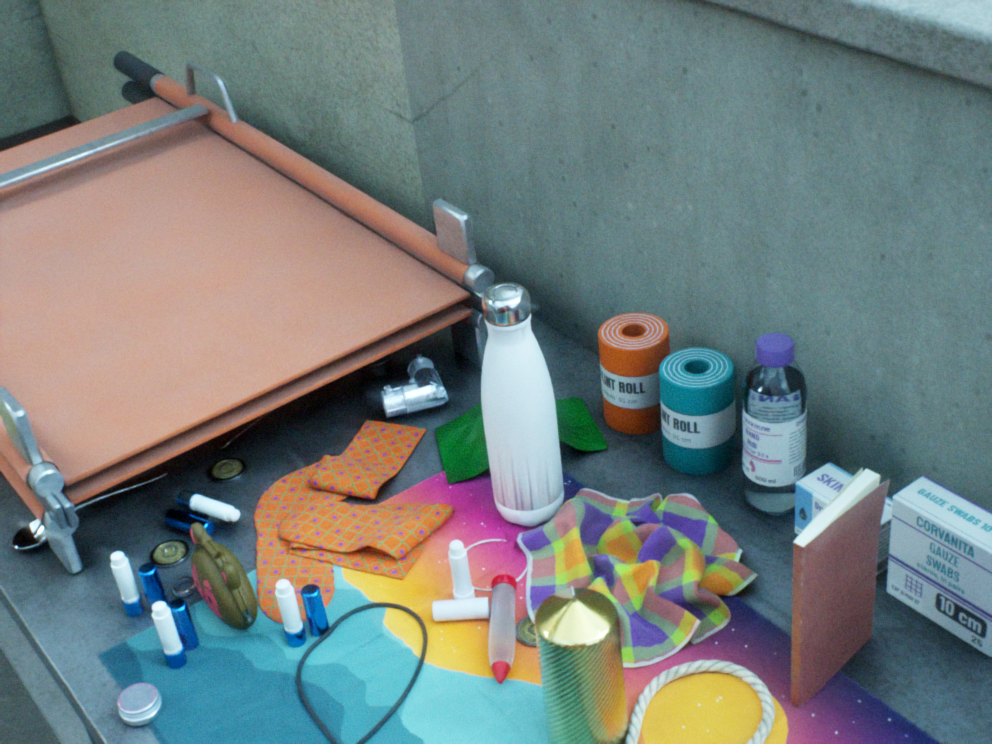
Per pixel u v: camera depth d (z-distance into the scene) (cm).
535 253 173.9
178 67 248.5
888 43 111.5
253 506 147.6
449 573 135.6
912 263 122.1
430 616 131.0
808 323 136.8
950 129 112.6
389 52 183.2
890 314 127.0
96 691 128.0
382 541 137.5
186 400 144.6
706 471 143.4
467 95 171.6
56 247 176.2
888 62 115.0
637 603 128.0
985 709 115.0
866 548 115.4
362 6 184.0
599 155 154.0
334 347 149.8
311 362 147.9
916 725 114.4
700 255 146.5
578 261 166.5
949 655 120.1
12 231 181.3
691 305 151.5
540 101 159.1
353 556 138.8
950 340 122.2
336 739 120.0
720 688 119.9
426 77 178.0
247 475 152.1
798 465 134.0
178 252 171.5
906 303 124.7
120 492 152.2
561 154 160.0
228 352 151.4
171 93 208.6
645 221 152.0
